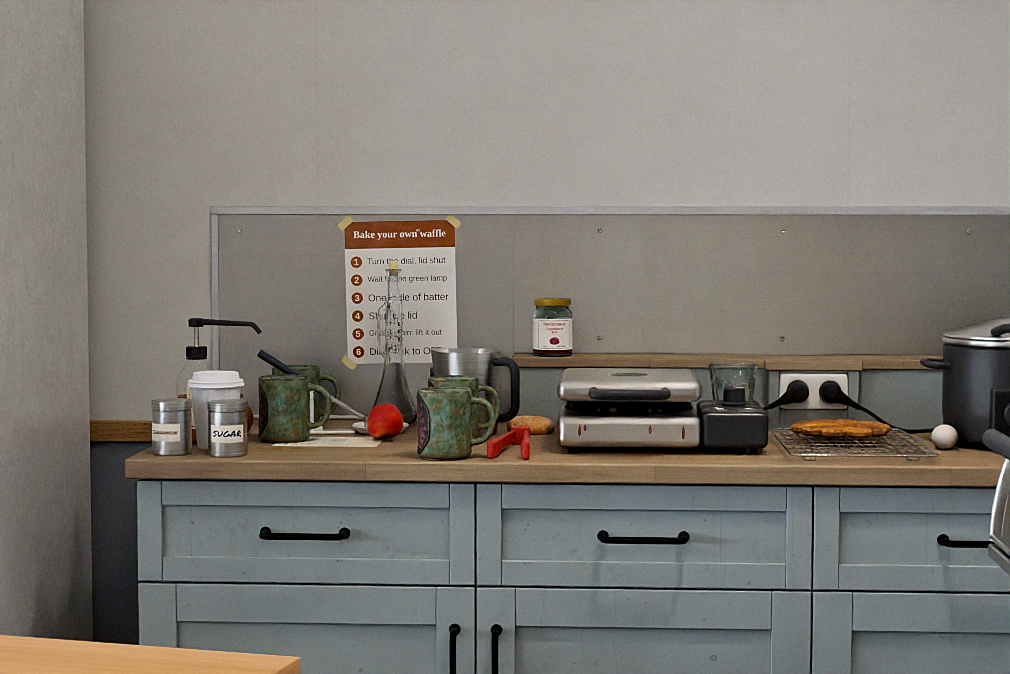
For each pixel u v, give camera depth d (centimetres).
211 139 344.4
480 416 318.6
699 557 288.2
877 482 283.5
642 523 288.3
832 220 338.2
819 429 305.7
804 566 286.5
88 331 348.4
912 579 285.6
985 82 335.2
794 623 287.2
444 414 287.7
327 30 341.7
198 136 344.6
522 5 339.3
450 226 342.3
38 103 312.5
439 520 290.3
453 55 340.7
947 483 282.9
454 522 289.3
